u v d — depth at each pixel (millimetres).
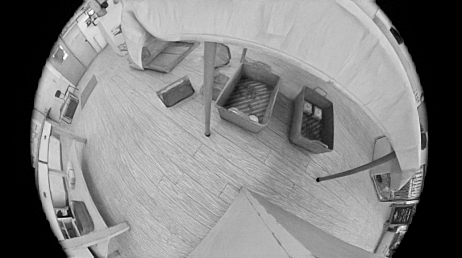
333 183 626
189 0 70
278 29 87
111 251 367
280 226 117
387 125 68
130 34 102
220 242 247
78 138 546
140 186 621
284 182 644
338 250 59
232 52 926
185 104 772
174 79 838
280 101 785
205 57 210
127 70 930
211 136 714
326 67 97
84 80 1117
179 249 513
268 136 717
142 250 468
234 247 170
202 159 679
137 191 610
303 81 853
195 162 674
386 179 354
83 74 1271
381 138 581
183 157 680
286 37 92
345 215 537
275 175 656
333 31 50
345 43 51
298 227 152
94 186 572
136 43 126
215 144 702
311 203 599
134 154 677
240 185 642
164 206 596
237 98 746
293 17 64
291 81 843
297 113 665
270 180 648
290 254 66
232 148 697
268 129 729
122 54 993
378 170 487
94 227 282
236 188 638
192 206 605
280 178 651
